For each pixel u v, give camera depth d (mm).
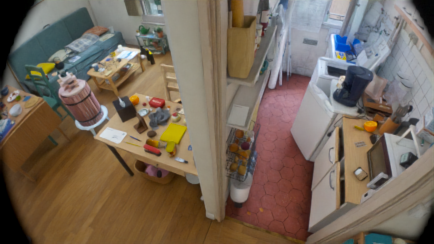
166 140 1574
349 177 1268
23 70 2736
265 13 964
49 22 3099
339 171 1463
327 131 1886
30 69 2117
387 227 939
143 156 1496
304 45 3057
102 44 3426
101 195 2024
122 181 2138
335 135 1726
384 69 1981
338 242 1261
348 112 1642
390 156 1075
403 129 1244
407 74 1526
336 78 1952
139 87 3229
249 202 1992
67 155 2352
